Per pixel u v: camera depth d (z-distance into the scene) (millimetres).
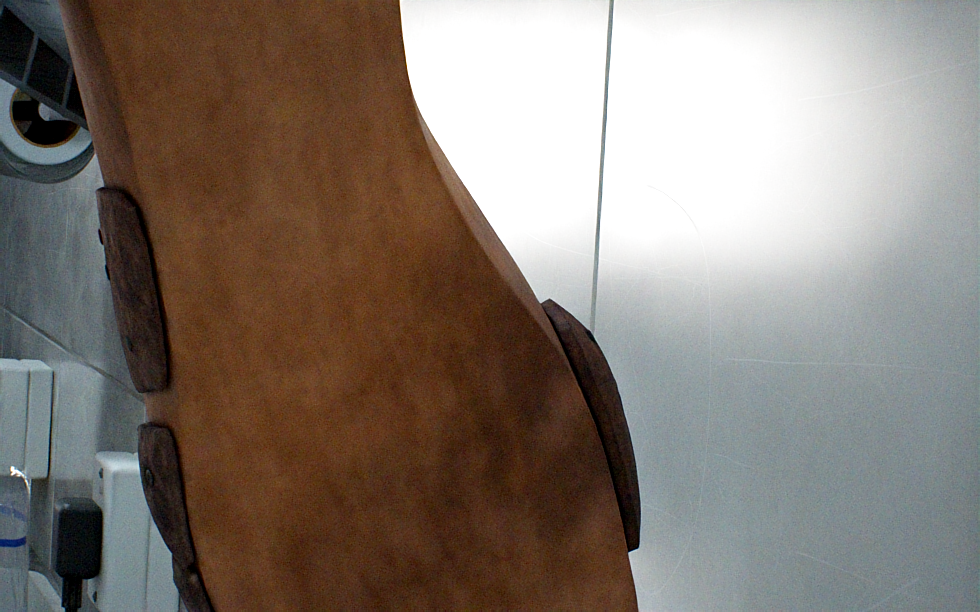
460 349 515
